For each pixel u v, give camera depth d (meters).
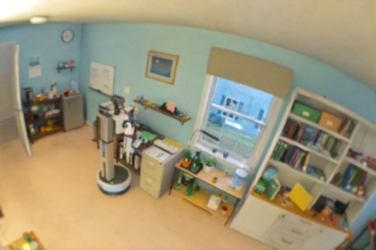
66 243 1.522
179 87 2.521
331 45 0.799
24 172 2.195
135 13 1.653
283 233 1.810
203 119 2.564
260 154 2.168
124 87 3.088
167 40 2.395
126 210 2.244
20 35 2.143
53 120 3.567
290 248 1.805
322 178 1.588
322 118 1.469
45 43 2.736
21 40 2.216
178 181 2.827
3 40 1.827
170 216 2.317
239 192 2.139
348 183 1.394
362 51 0.546
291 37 1.093
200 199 2.546
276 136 1.814
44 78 3.046
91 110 3.877
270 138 2.062
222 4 0.854
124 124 2.079
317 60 1.526
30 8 1.009
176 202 2.580
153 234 1.998
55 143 3.131
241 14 0.958
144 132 2.829
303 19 0.634
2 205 1.462
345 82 1.406
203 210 2.500
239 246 1.997
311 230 1.599
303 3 0.468
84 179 2.543
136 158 2.850
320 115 1.517
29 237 0.918
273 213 1.829
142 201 2.460
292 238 1.754
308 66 1.602
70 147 3.159
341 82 1.435
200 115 2.461
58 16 1.871
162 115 2.820
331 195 1.742
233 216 2.487
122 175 2.508
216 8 0.971
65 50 3.230
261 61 1.821
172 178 2.539
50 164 2.584
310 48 1.170
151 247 1.822
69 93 3.532
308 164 1.800
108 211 2.147
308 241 1.638
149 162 2.400
